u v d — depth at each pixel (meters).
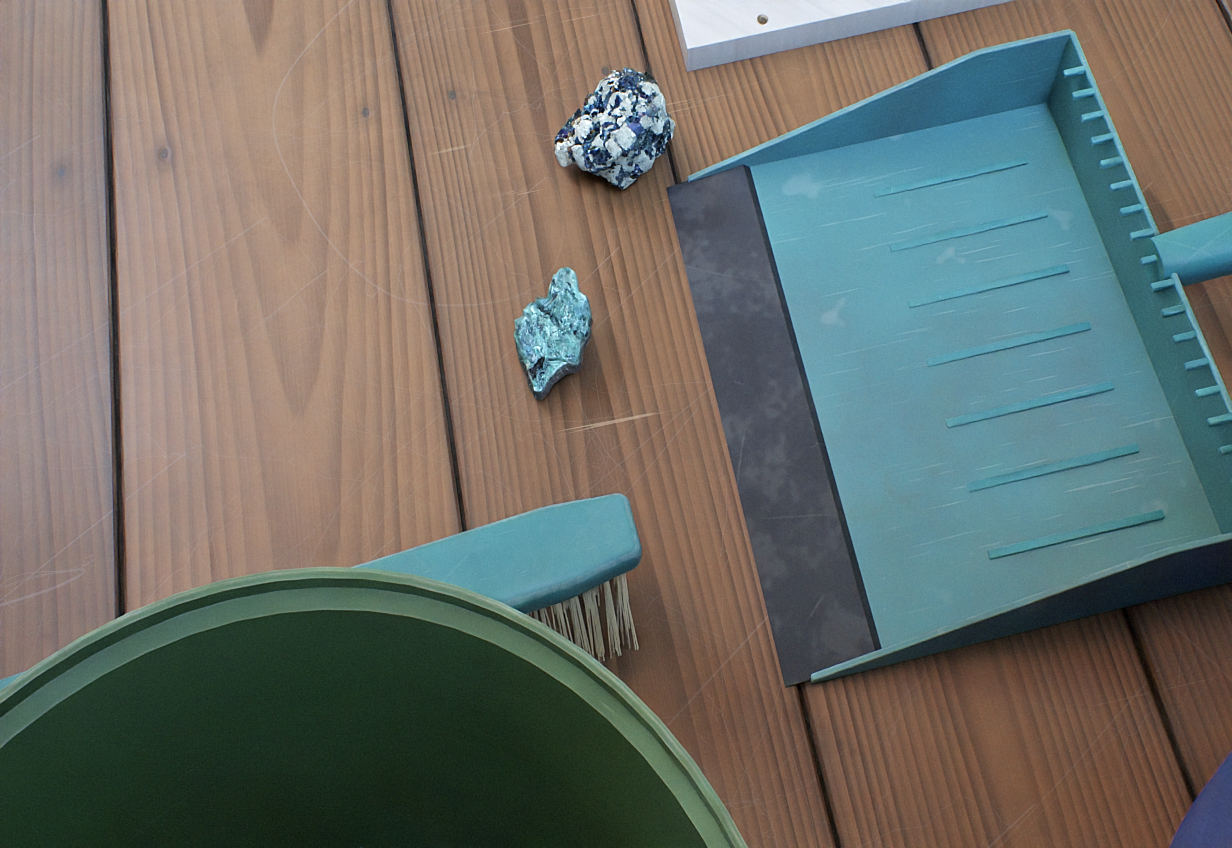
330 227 0.714
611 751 0.340
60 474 0.655
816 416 0.655
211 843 0.420
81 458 0.659
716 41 0.742
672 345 0.679
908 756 0.589
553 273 0.699
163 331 0.688
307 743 0.399
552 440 0.658
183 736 0.372
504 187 0.723
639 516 0.640
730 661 0.609
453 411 0.666
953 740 0.592
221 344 0.685
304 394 0.671
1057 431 0.651
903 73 0.750
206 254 0.708
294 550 0.636
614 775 0.350
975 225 0.701
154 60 0.764
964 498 0.636
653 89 0.692
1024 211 0.706
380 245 0.708
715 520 0.638
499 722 0.375
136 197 0.724
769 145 0.711
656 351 0.678
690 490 0.645
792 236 0.701
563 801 0.396
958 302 0.682
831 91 0.746
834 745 0.592
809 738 0.597
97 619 0.624
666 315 0.687
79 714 0.340
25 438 0.664
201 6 0.780
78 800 0.362
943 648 0.605
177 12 0.778
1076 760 0.588
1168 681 0.602
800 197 0.711
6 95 0.754
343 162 0.732
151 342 0.686
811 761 0.589
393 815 0.449
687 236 0.706
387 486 0.649
